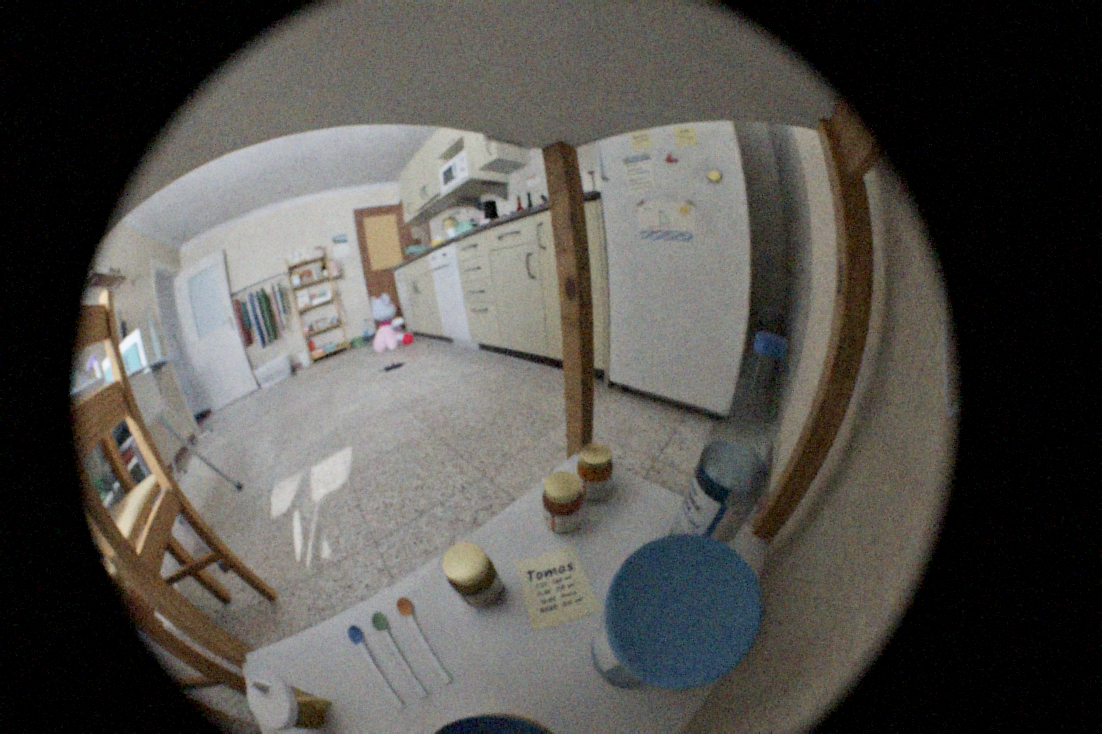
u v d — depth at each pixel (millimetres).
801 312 474
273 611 343
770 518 245
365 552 569
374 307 2441
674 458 755
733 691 98
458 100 152
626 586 152
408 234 3416
